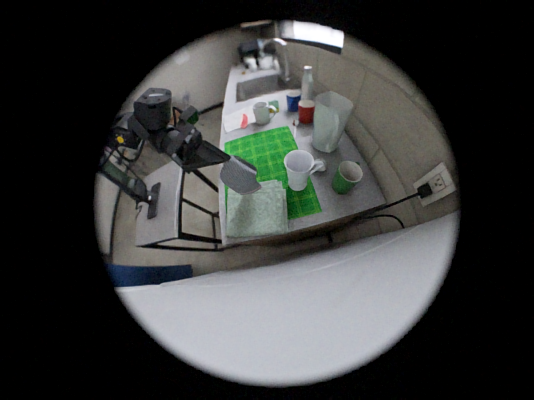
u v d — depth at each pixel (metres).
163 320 0.057
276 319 0.069
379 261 0.122
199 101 2.078
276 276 0.223
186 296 0.134
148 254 1.352
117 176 0.242
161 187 0.490
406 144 0.238
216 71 1.603
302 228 0.405
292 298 0.103
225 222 0.428
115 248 1.469
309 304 0.082
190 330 0.052
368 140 0.394
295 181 0.375
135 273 0.538
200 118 2.322
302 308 0.079
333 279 0.125
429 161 0.181
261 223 0.395
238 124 0.609
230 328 0.061
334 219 0.393
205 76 1.619
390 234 0.274
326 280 0.130
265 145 0.527
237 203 0.429
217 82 1.829
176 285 0.214
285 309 0.083
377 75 0.212
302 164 0.392
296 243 1.236
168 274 0.856
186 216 1.483
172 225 0.411
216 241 0.686
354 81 0.316
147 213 0.439
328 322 0.052
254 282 0.207
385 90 0.219
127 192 0.309
